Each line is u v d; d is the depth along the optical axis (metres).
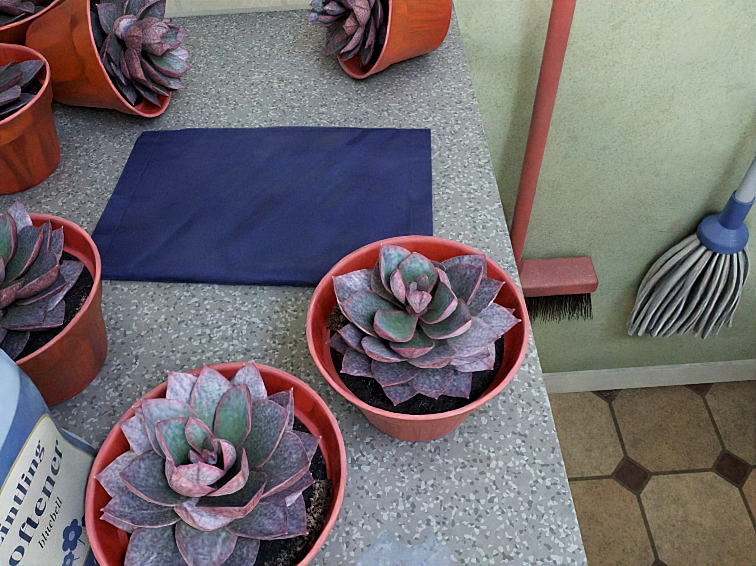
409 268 0.338
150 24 0.539
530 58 0.764
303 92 0.608
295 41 0.661
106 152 0.565
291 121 0.583
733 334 1.278
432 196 0.519
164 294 0.468
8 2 0.569
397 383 0.318
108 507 0.283
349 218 0.502
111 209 0.516
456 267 0.345
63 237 0.396
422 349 0.310
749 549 1.202
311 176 0.532
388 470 0.382
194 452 0.283
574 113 0.831
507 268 0.472
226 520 0.286
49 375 0.379
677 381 1.400
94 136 0.579
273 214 0.507
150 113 0.577
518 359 0.335
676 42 0.759
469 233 0.494
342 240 0.488
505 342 0.364
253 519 0.293
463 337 0.336
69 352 0.379
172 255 0.483
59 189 0.539
